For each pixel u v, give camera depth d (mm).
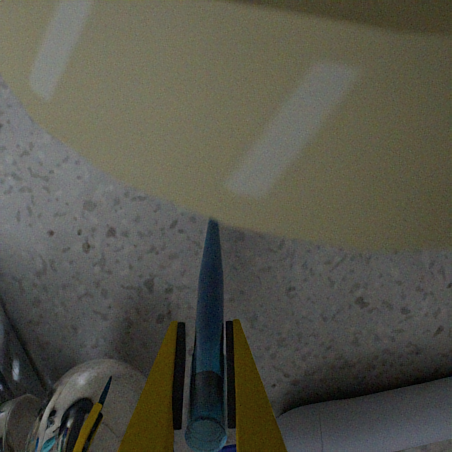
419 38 71
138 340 266
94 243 248
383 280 253
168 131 82
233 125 78
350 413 265
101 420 209
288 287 255
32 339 267
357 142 77
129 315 261
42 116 93
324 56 73
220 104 78
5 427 221
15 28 93
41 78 90
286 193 80
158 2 76
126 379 222
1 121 229
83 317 262
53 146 233
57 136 92
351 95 74
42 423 206
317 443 264
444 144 77
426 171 78
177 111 80
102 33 81
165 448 158
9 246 250
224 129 79
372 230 81
